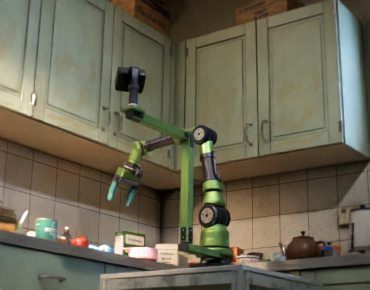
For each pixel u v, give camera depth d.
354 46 3.357
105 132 3.167
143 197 3.835
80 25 3.143
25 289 2.284
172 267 2.927
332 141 3.091
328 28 3.239
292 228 3.455
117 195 3.663
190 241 2.357
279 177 3.566
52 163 3.319
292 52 3.323
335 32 3.213
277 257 2.873
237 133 3.392
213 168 2.627
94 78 3.166
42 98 2.880
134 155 2.855
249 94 3.404
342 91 3.143
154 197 3.914
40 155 3.264
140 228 3.773
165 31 3.775
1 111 2.757
